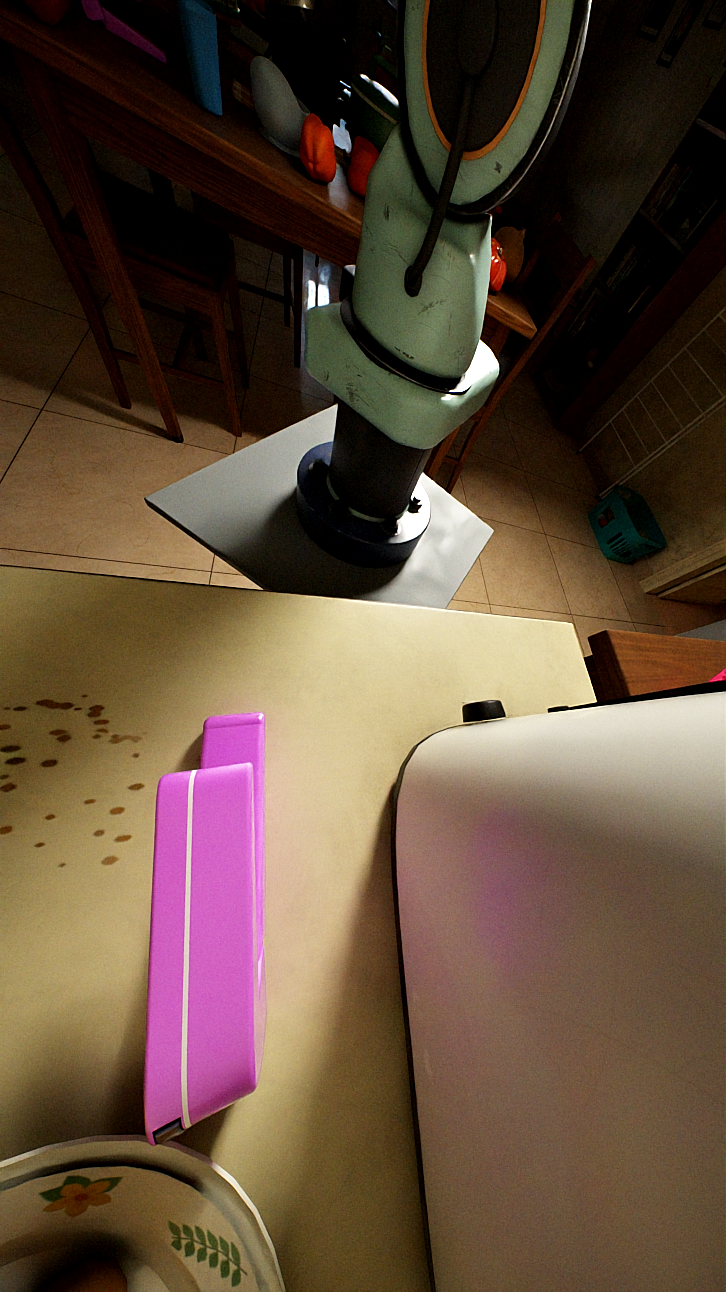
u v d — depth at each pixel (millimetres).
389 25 2341
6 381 934
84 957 100
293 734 152
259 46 2224
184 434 1114
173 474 1038
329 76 601
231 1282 82
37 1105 86
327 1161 104
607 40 2377
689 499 1801
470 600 1362
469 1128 74
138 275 771
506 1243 61
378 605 200
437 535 414
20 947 96
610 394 2277
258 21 1339
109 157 1581
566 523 1969
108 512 909
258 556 302
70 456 926
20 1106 85
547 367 2675
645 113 2082
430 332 173
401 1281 100
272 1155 99
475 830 83
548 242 961
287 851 133
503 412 2239
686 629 2083
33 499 843
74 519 866
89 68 454
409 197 139
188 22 467
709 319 1720
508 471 1930
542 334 965
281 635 168
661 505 1948
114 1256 80
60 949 99
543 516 1888
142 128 530
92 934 103
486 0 93
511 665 225
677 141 1888
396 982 130
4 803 106
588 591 1768
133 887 111
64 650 129
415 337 175
